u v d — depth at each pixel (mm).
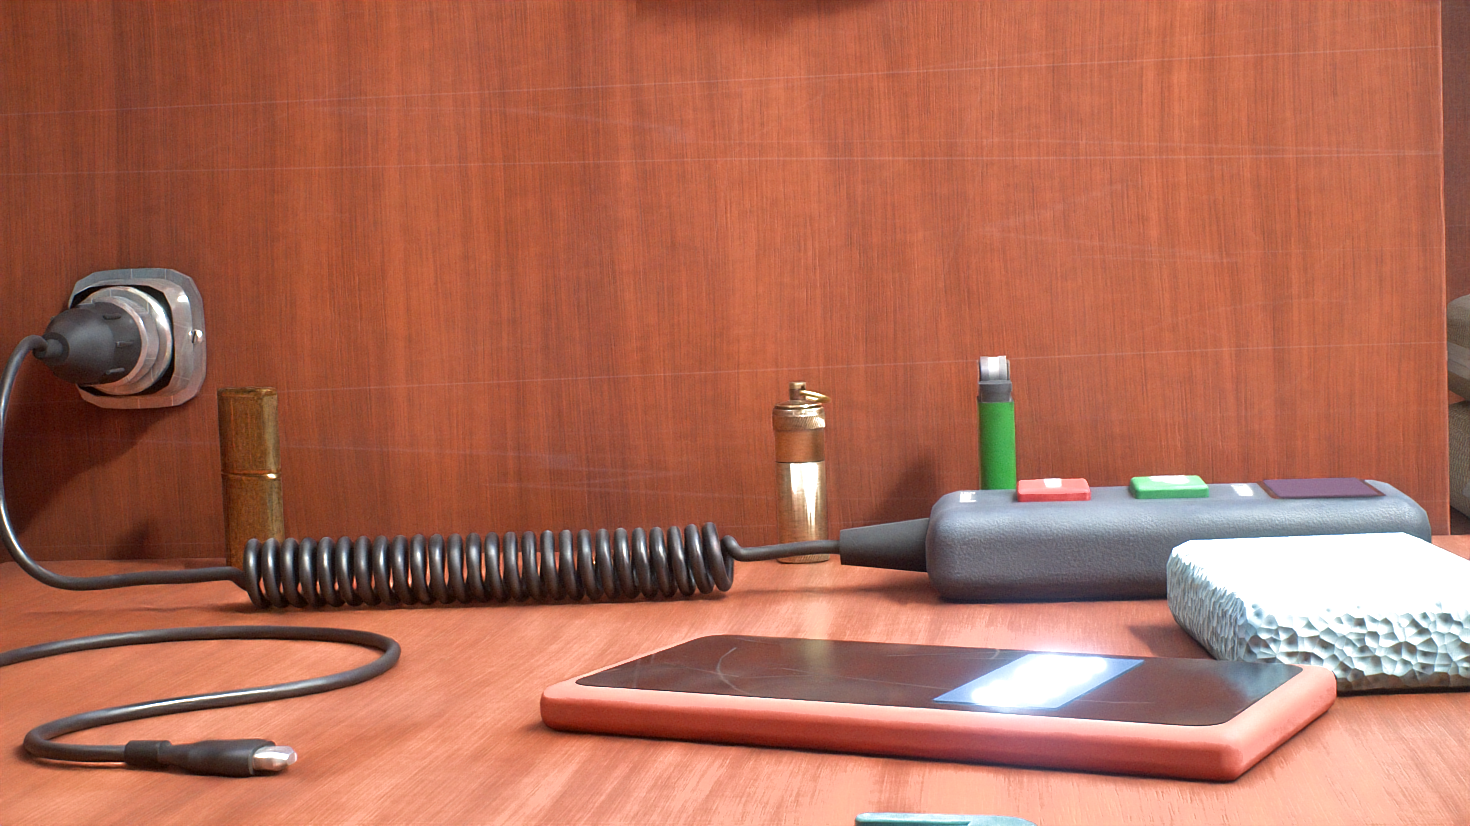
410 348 799
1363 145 748
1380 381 752
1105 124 759
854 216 773
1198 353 760
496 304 793
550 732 501
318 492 807
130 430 815
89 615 690
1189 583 566
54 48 809
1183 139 756
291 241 802
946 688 482
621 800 438
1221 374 760
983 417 722
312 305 802
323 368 804
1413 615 503
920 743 460
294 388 806
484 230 792
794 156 775
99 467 818
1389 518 633
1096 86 759
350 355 802
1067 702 463
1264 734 445
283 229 802
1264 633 504
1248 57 751
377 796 449
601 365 789
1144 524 640
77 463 819
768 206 777
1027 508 648
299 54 797
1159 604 636
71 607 707
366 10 792
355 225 798
